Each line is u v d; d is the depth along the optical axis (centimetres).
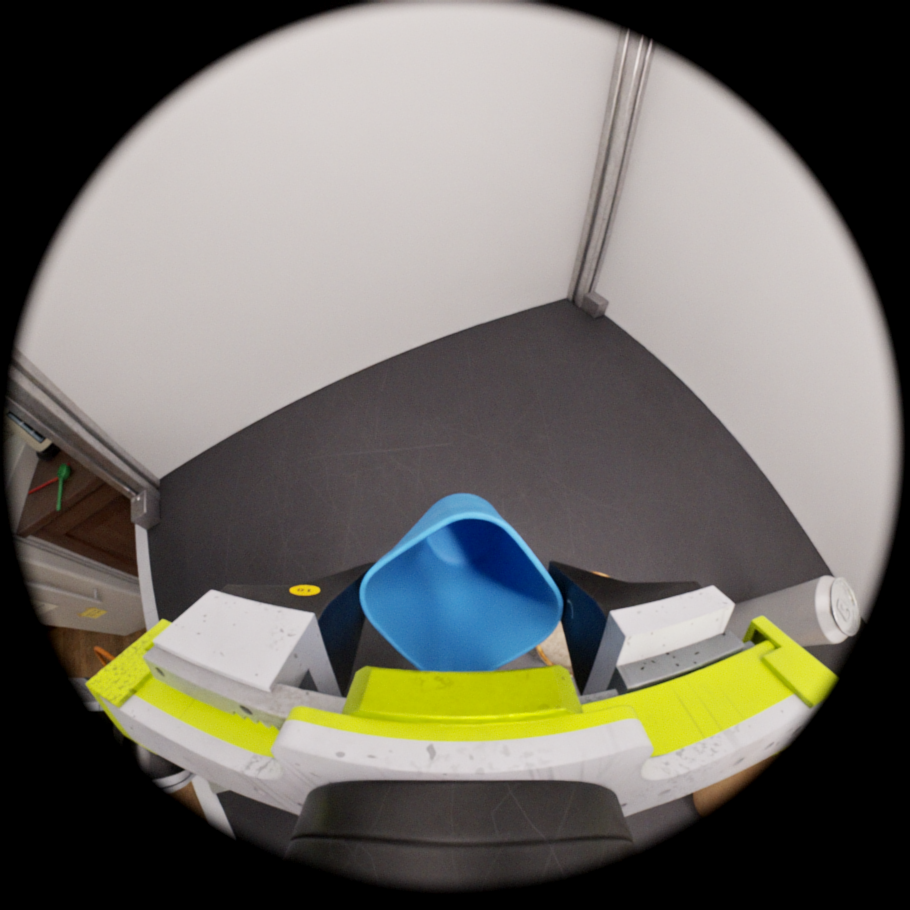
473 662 11.4
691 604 6.2
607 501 35.8
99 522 43.8
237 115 13.5
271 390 40.0
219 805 13.9
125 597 59.9
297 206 24.1
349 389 45.0
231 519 33.5
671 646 5.8
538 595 12.4
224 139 14.5
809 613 14.1
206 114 11.9
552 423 42.0
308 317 35.5
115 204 12.3
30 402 13.7
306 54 11.9
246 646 5.3
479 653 11.8
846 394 20.4
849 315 17.0
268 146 17.4
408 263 37.5
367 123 20.2
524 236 42.7
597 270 51.7
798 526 31.4
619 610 6.7
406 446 39.8
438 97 20.4
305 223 26.2
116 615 62.2
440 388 45.1
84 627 54.5
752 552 30.3
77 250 12.2
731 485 36.4
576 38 16.8
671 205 32.1
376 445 39.9
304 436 40.5
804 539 30.0
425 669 10.7
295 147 18.9
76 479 36.1
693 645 5.7
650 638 5.7
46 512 31.1
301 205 24.3
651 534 33.2
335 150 21.2
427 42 14.6
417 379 46.0
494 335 51.9
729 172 21.4
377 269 35.8
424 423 41.7
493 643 11.9
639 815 14.4
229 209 20.1
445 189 31.0
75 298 14.4
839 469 23.6
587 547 32.8
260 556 31.4
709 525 33.2
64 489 34.5
